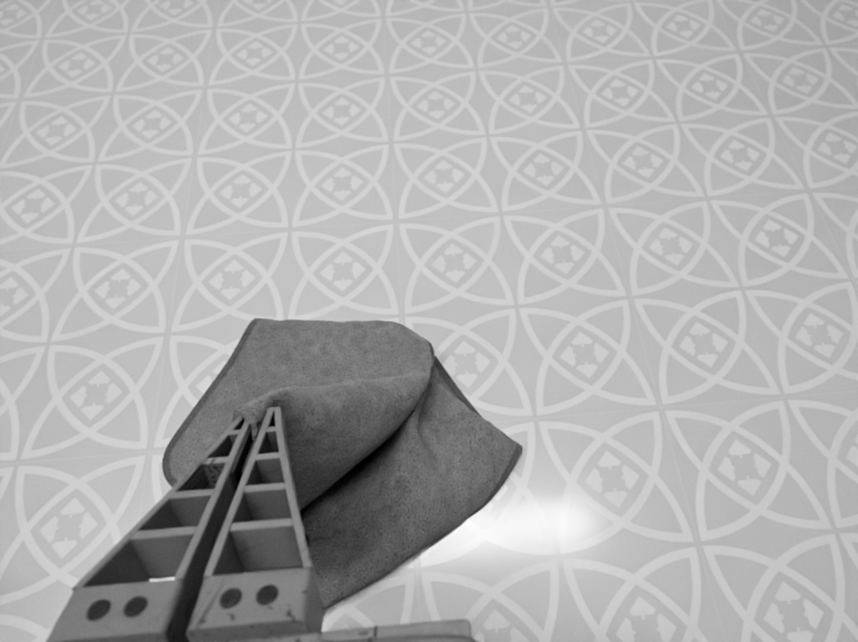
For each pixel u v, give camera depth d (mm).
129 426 302
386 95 417
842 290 337
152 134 401
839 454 292
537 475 288
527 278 343
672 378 312
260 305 336
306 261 350
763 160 385
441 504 259
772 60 431
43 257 353
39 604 263
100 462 294
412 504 256
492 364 317
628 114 406
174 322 331
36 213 369
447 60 434
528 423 301
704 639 254
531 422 301
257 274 346
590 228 360
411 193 374
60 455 295
